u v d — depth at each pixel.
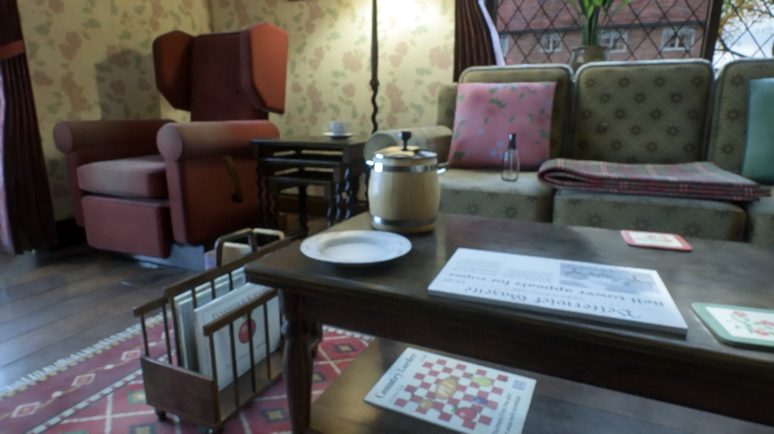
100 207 1.900
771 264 0.708
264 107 2.167
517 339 0.577
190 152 1.692
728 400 0.491
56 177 2.173
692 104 1.652
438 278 0.620
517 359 0.582
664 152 1.683
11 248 1.934
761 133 1.460
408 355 0.989
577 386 0.888
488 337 0.593
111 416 0.994
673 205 1.233
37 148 2.008
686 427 0.774
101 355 1.240
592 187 1.332
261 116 2.254
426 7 2.339
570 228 0.920
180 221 1.761
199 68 2.359
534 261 0.692
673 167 1.540
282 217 2.324
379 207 0.866
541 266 0.670
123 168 1.819
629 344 0.478
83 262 2.008
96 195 1.995
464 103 1.848
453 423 0.774
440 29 2.334
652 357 0.479
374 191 0.868
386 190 0.847
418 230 0.865
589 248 0.786
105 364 1.196
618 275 0.634
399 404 0.823
